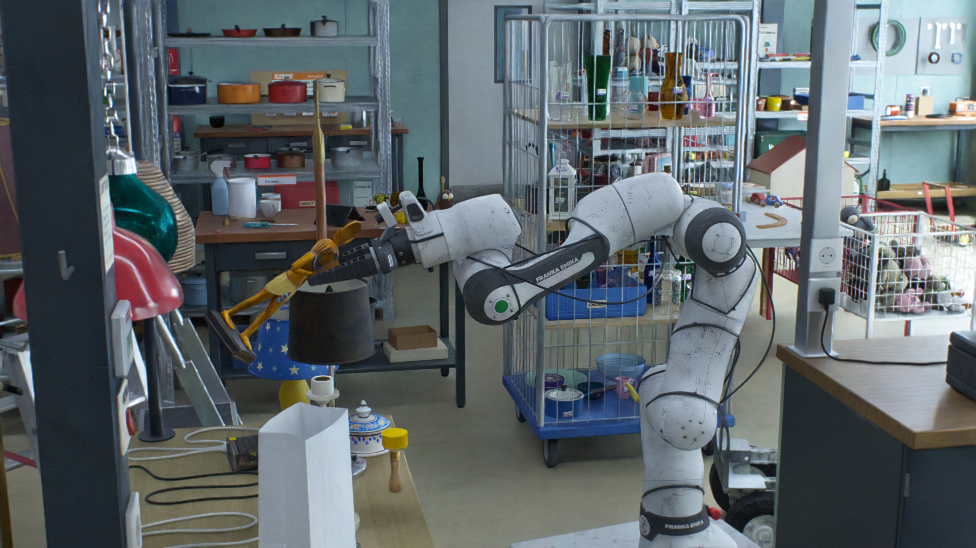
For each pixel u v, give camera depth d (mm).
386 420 2523
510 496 4427
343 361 2272
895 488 2535
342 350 2269
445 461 4769
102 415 1557
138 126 2441
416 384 5748
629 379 4913
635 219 2004
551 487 4510
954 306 5865
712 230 1979
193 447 2533
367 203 9351
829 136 2867
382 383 5763
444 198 5437
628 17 4291
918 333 6647
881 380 2791
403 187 9218
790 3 10251
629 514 4268
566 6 8142
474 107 10050
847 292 5977
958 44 10607
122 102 6683
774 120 10284
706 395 2064
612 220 1995
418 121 9871
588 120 4499
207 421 2926
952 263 8473
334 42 6540
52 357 1529
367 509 2219
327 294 2244
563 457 4811
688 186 4481
